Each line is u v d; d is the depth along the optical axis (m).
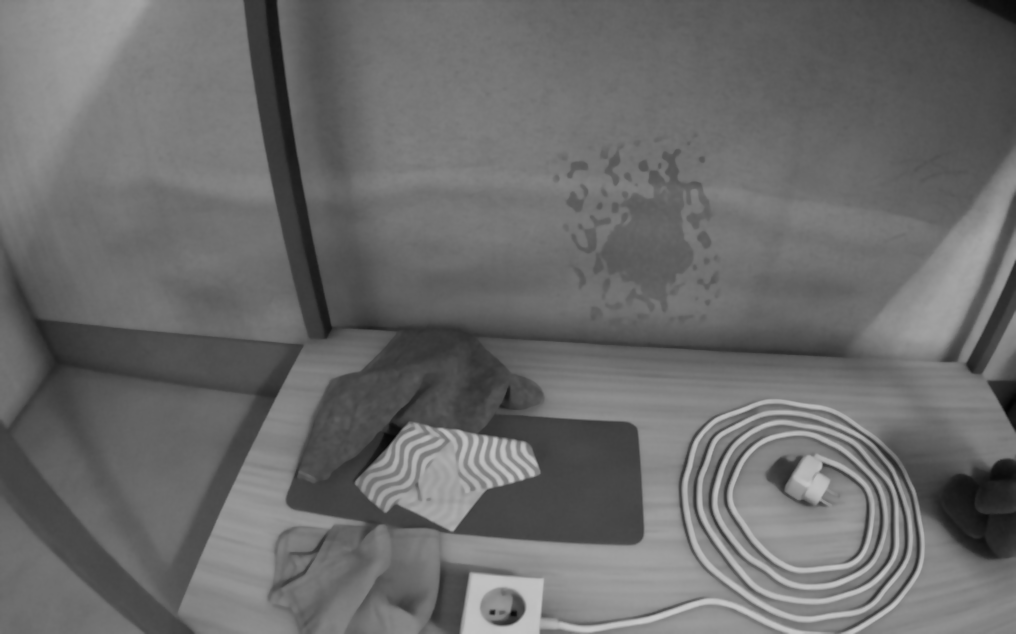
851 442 0.610
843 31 0.502
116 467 0.846
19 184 0.757
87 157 0.717
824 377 0.716
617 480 0.598
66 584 0.637
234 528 0.542
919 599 0.424
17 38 0.572
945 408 0.645
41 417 0.928
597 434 0.653
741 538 0.527
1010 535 0.387
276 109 0.587
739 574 0.488
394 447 0.603
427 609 0.469
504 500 0.582
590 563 0.519
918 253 0.662
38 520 0.260
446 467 0.609
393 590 0.495
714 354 0.764
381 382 0.671
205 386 1.017
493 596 0.463
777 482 0.581
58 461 0.839
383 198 0.728
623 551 0.528
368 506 0.574
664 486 0.590
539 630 0.462
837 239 0.676
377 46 0.598
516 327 0.838
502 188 0.702
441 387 0.651
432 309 0.835
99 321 0.953
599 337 0.832
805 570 0.478
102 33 0.583
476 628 0.421
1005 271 0.642
